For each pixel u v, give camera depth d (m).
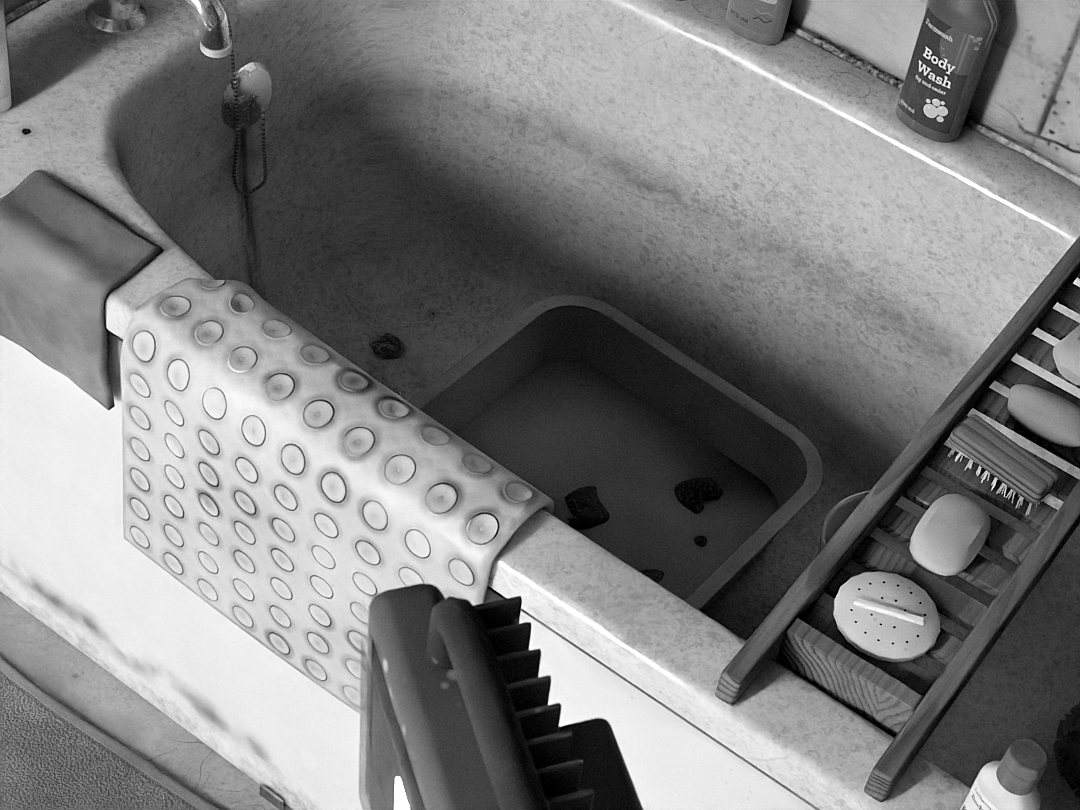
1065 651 1.989
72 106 1.752
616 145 2.059
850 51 1.937
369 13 2.022
